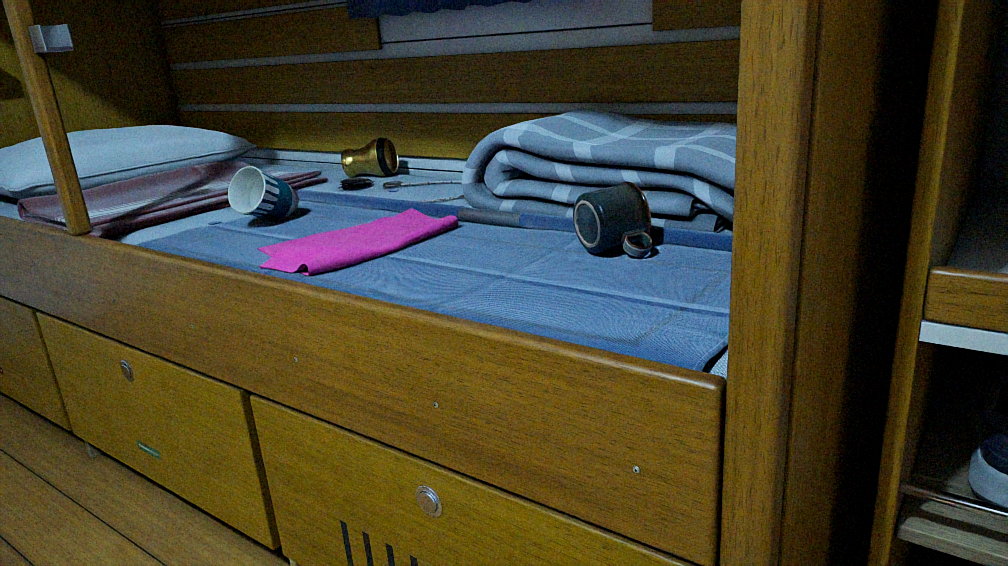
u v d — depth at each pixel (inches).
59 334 49.88
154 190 58.43
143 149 63.58
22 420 63.15
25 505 50.79
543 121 44.42
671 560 23.22
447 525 29.79
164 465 45.96
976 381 35.12
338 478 33.77
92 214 50.25
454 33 57.54
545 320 28.12
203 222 50.16
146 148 63.80
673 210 38.25
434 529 30.43
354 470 32.73
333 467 33.73
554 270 34.25
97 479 53.34
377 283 34.03
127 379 44.97
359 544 34.51
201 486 43.52
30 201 53.52
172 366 40.74
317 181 60.76
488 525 28.17
